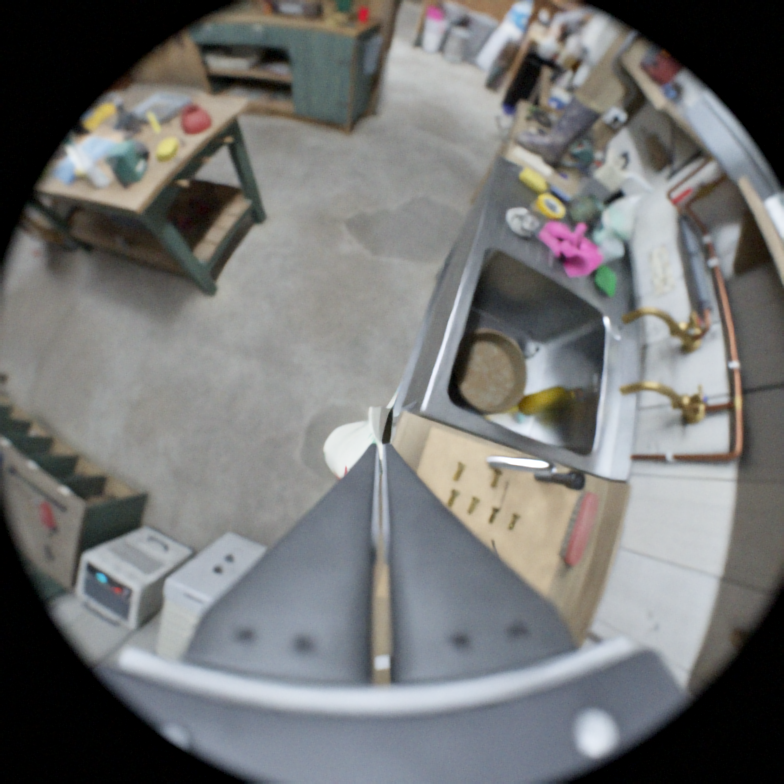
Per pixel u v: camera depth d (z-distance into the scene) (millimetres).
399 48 2412
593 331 822
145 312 1248
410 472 111
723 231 448
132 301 1234
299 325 1449
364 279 1580
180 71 1437
